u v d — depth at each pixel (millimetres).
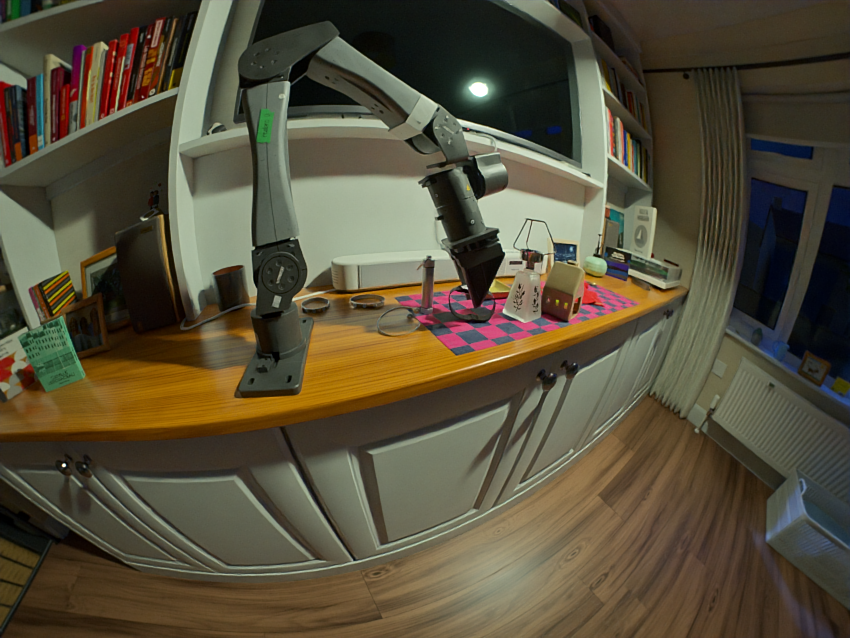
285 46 142
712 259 726
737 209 491
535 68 529
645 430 1008
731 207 520
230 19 200
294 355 313
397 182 582
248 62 133
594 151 734
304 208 521
